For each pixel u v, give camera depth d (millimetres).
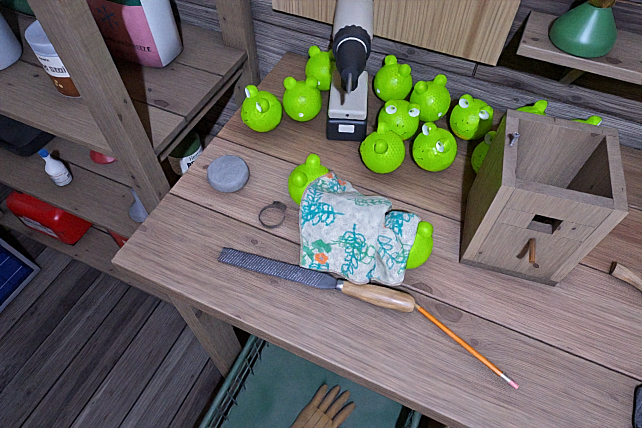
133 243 680
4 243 1534
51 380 1426
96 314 1558
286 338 593
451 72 853
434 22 766
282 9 880
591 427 529
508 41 756
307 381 1154
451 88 875
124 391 1407
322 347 585
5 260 1546
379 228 602
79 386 1416
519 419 534
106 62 628
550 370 568
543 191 500
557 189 501
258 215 712
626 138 799
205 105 930
